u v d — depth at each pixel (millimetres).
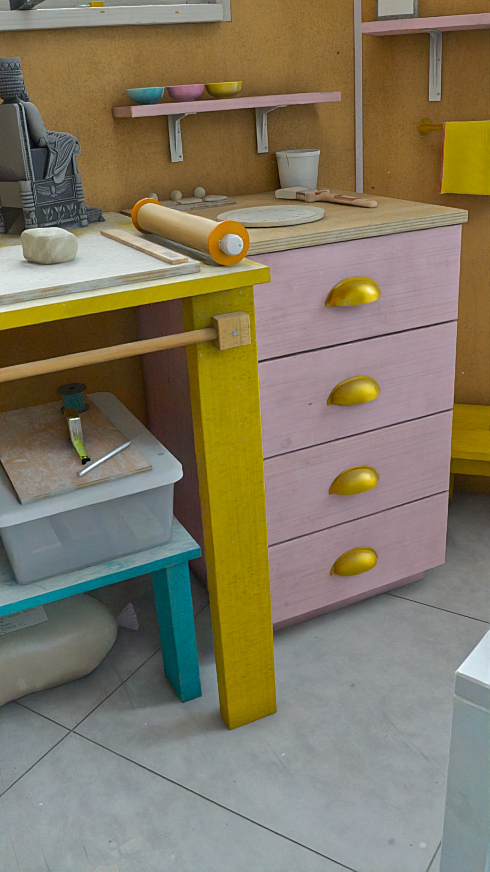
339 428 1334
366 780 1166
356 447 1365
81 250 1096
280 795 1152
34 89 1400
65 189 1322
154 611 1586
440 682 1346
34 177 1278
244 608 1197
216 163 1592
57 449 1263
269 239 1151
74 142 1307
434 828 1081
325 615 1539
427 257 1290
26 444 1289
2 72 1234
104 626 1419
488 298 1745
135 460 1207
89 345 1612
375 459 1393
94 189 1507
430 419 1416
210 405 1049
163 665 1434
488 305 1751
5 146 1276
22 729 1306
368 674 1378
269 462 1297
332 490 1372
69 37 1394
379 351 1314
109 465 1197
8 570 1207
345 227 1200
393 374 1344
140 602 1617
